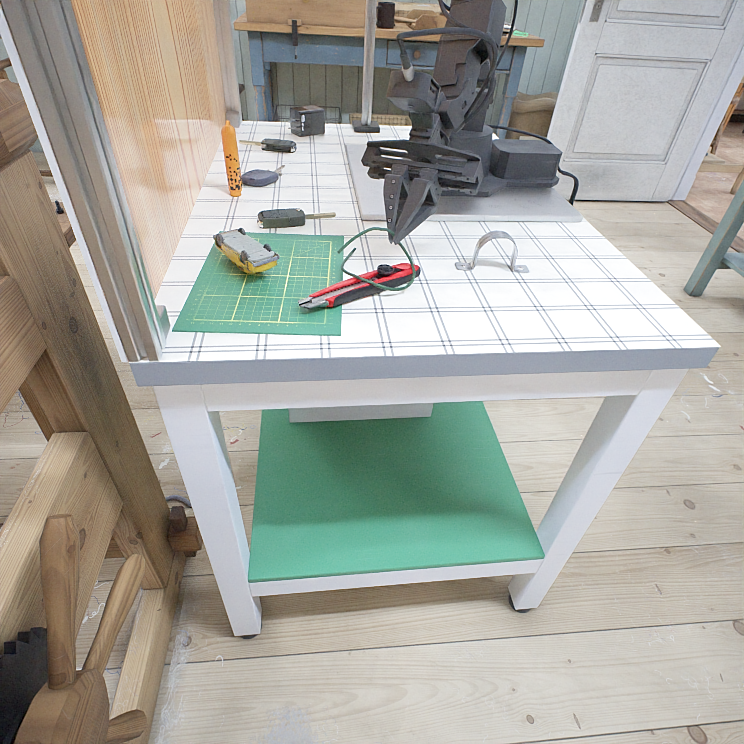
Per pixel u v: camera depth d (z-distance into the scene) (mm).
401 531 866
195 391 509
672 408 1508
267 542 836
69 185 353
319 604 994
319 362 489
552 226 765
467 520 891
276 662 909
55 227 551
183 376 481
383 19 2227
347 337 513
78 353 598
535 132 2821
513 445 1354
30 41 297
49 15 290
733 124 4597
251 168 890
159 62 594
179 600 984
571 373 554
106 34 436
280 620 966
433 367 511
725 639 986
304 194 809
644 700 895
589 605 1024
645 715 877
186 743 809
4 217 462
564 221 779
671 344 537
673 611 1024
